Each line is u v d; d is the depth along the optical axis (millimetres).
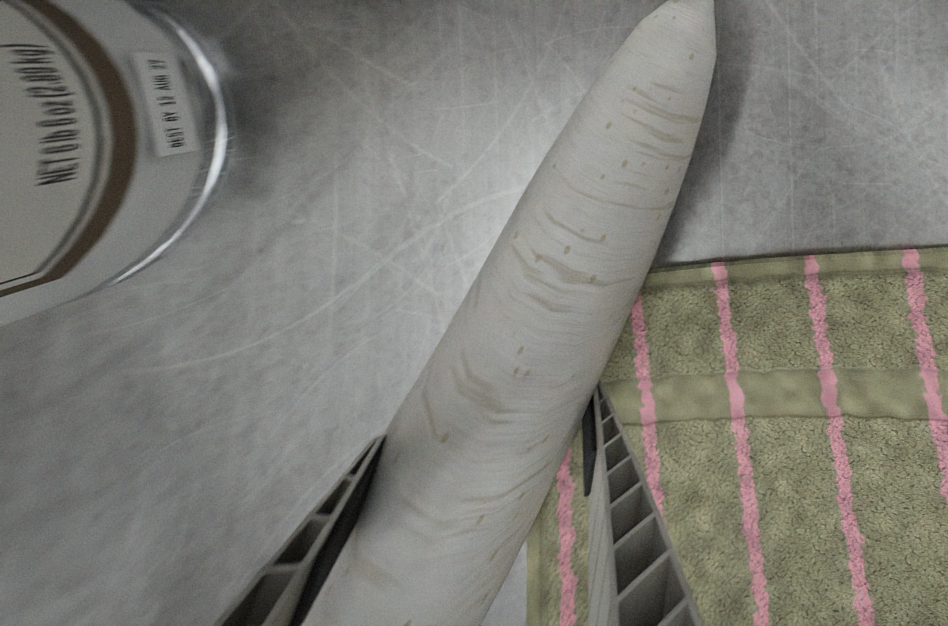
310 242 202
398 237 196
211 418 207
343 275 200
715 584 175
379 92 196
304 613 112
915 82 165
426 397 131
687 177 178
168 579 208
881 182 167
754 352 172
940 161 164
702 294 174
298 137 202
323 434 201
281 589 109
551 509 184
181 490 208
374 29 196
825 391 168
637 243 134
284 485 203
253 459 205
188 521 208
